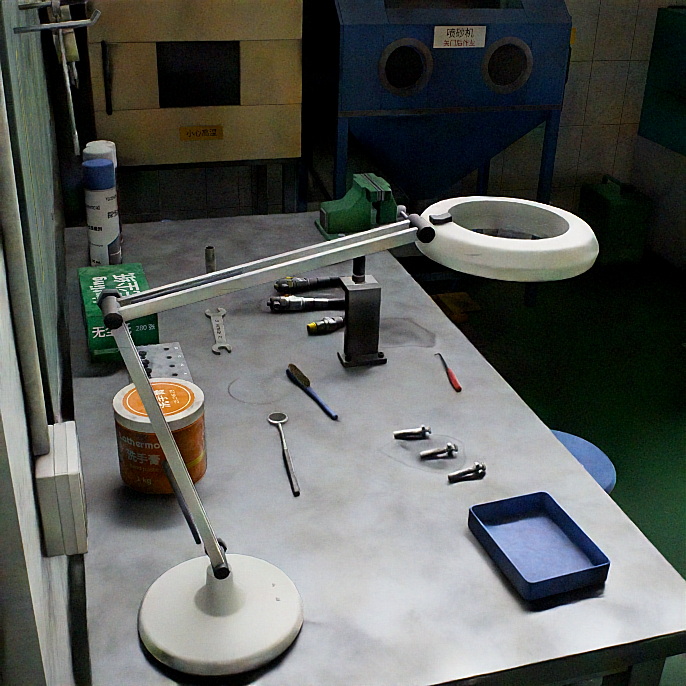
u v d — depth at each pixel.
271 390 1.547
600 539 1.219
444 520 1.246
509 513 1.257
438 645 1.041
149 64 3.082
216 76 3.705
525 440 1.432
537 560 1.174
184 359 1.525
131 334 1.610
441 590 1.122
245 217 2.324
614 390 3.313
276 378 1.585
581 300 4.024
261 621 1.027
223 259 2.066
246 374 1.594
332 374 1.603
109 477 1.311
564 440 2.167
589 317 3.868
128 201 3.930
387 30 3.243
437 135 3.538
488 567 1.163
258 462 1.356
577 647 1.043
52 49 3.580
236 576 1.089
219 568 1.008
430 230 0.898
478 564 1.167
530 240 0.885
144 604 1.050
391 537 1.211
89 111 3.722
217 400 1.512
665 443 3.005
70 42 1.110
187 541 1.190
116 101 3.105
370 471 1.344
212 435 1.418
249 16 3.105
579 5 4.112
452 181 3.802
